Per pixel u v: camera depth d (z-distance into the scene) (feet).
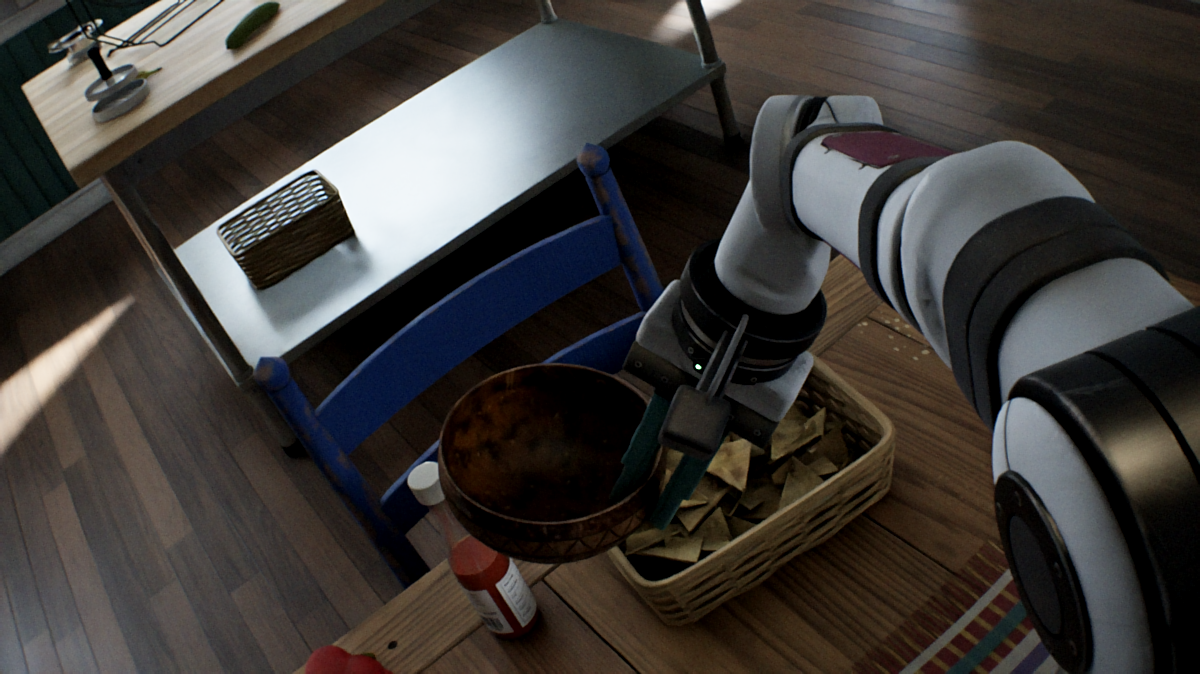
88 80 7.215
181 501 7.696
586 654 2.658
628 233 3.674
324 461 3.324
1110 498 0.515
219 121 6.421
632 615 2.710
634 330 3.843
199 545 7.244
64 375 9.807
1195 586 0.476
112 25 12.120
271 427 7.470
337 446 3.353
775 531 2.540
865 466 2.568
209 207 11.652
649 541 2.670
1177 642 0.480
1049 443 0.548
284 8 6.762
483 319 3.585
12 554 7.843
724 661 2.517
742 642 2.543
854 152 1.091
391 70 13.032
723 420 1.425
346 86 13.120
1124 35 8.629
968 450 2.768
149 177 13.072
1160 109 7.658
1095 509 0.509
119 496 7.990
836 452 2.753
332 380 8.282
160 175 12.991
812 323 1.609
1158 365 0.540
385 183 8.764
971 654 2.300
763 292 1.518
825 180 1.124
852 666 2.383
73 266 11.758
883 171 0.973
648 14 11.885
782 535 2.577
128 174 6.197
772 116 1.397
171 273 6.589
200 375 8.970
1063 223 0.704
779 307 1.530
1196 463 0.493
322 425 3.305
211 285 8.397
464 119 9.237
